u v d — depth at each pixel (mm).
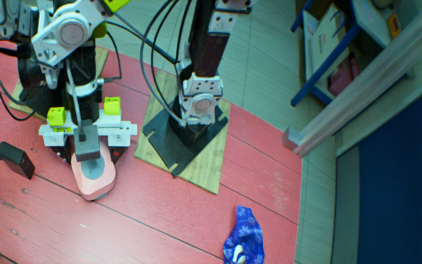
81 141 406
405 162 826
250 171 602
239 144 616
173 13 1684
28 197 583
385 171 971
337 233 1318
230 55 1617
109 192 587
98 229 570
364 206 1110
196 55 378
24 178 592
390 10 875
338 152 1442
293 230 573
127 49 1603
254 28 1689
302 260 1334
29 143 610
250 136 622
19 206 579
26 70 375
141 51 407
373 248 978
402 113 866
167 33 1640
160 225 573
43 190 587
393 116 936
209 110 480
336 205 1384
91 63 388
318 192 1424
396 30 764
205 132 596
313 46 1360
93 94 418
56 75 389
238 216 522
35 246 561
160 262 557
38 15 353
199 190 590
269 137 623
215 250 563
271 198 589
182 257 559
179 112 534
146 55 1594
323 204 1407
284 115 1532
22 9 324
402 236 789
